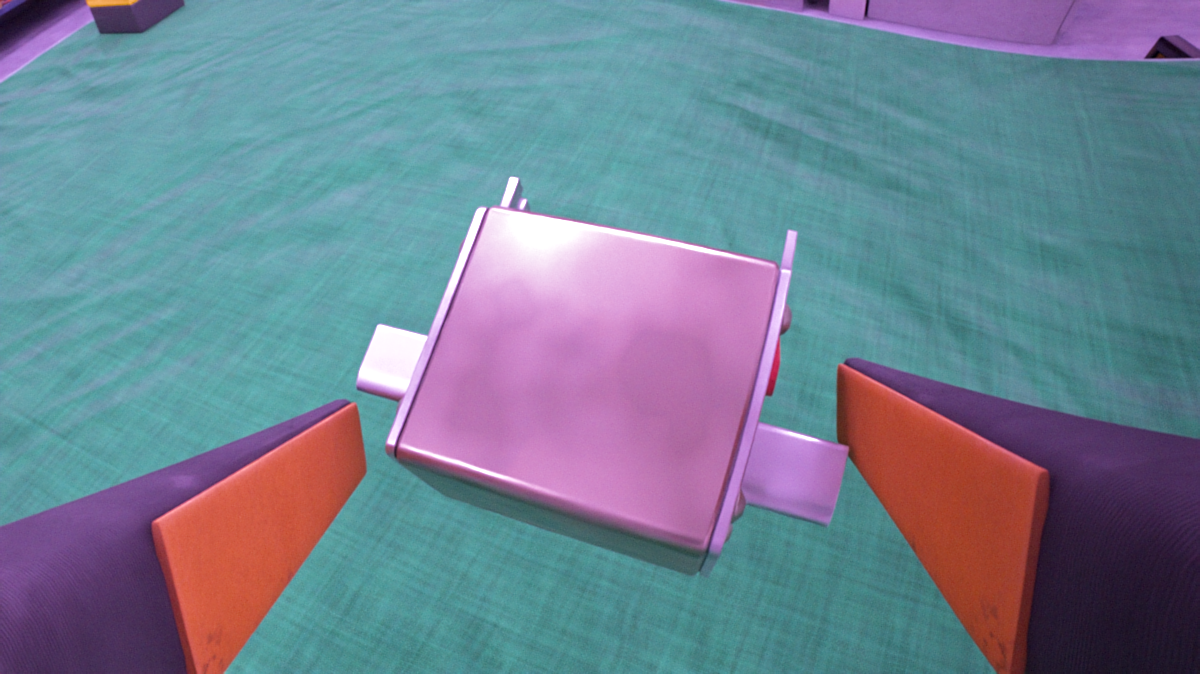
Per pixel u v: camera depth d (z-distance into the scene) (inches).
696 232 13.99
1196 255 10.66
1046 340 10.28
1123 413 9.05
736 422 3.77
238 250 16.59
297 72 22.23
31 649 2.27
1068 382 9.65
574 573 10.01
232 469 3.76
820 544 9.28
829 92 16.47
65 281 17.31
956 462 2.51
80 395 14.54
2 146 23.76
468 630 9.81
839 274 12.45
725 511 3.66
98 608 2.61
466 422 4.39
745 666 8.50
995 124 14.42
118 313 16.02
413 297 14.39
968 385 10.18
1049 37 74.95
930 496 2.78
